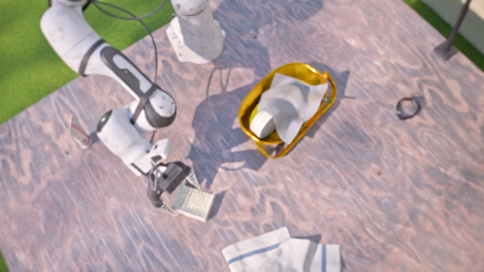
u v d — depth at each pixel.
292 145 1.414
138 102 1.189
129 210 1.377
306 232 1.309
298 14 1.660
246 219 1.339
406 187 1.344
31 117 1.552
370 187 1.353
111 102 1.553
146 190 1.402
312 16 1.651
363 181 1.363
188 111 1.514
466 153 1.376
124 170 1.437
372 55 1.558
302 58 1.573
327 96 1.500
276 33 1.629
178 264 1.295
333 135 1.437
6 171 1.466
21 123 1.544
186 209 1.342
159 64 1.607
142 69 1.603
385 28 1.605
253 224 1.331
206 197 1.374
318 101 1.421
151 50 1.637
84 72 1.196
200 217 1.320
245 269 1.266
